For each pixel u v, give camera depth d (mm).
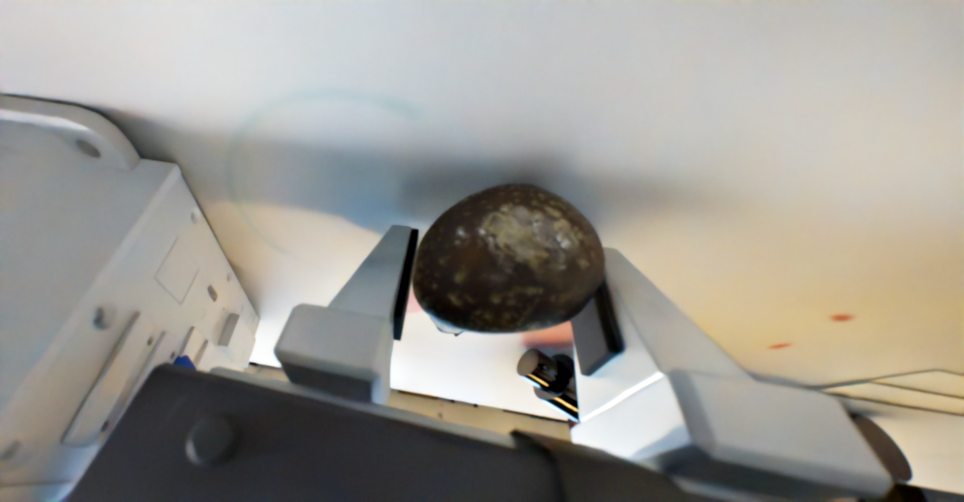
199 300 105
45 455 59
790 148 56
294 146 73
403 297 70
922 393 119
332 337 52
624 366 56
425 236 68
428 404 1207
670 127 56
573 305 59
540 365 133
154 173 80
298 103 64
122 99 69
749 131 55
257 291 142
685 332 54
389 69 56
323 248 105
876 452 130
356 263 109
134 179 79
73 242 68
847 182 59
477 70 53
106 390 70
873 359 108
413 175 74
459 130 63
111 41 59
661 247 80
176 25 55
